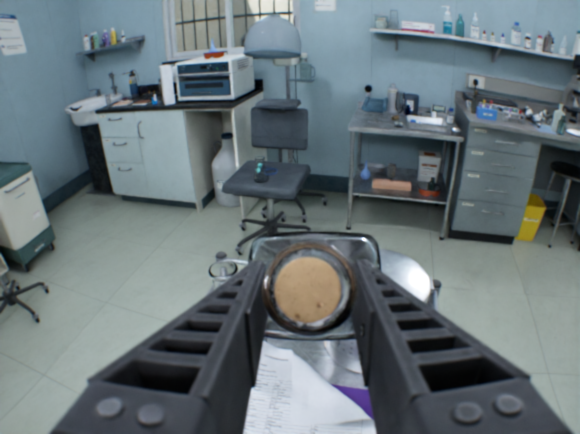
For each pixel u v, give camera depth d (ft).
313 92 8.831
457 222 7.443
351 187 7.793
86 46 9.262
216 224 8.663
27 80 7.928
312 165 9.827
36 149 8.706
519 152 6.326
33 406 4.069
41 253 7.566
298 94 8.950
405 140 8.823
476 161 6.695
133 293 6.472
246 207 8.942
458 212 7.327
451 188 7.189
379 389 0.232
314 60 8.417
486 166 6.679
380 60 8.015
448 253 7.380
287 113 7.300
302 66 8.565
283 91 9.006
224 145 8.876
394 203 9.380
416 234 8.071
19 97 7.790
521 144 6.237
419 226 8.362
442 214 8.823
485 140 6.438
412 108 7.833
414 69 7.902
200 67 7.413
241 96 8.107
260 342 0.325
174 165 8.565
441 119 7.196
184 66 7.488
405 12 7.276
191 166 8.527
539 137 6.043
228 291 0.303
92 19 9.097
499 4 6.510
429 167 8.097
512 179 6.632
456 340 0.210
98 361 4.961
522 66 7.043
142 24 8.887
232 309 0.263
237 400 0.224
